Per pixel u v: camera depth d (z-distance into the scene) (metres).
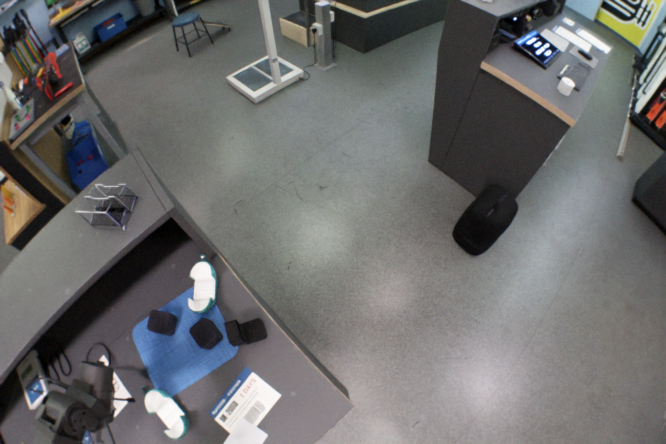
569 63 1.320
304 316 1.539
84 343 0.621
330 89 2.426
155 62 2.779
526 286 1.621
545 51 1.332
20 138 1.028
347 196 1.902
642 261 1.686
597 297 1.571
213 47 2.852
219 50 2.809
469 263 1.693
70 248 0.504
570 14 4.077
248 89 2.323
